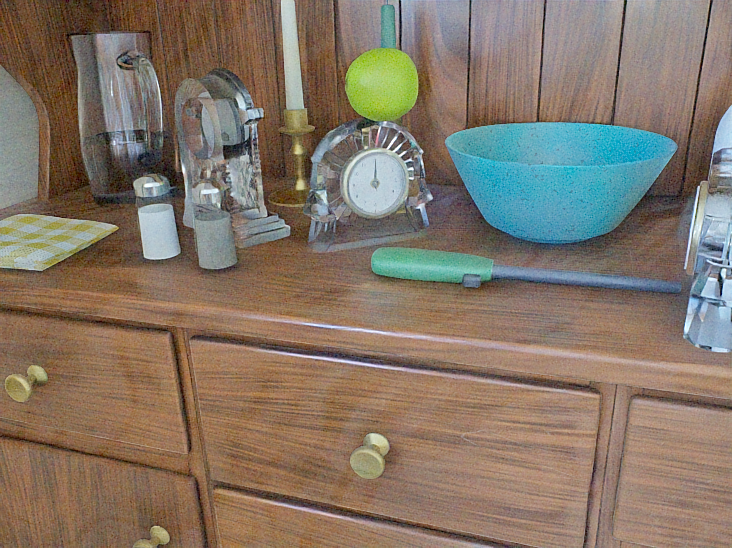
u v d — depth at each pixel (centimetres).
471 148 74.6
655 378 44.8
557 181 58.5
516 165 58.8
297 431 58.7
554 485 52.4
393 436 55.6
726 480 47.6
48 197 88.3
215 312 54.6
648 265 60.3
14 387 64.4
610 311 51.7
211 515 68.1
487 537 57.9
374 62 59.7
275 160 95.8
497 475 53.7
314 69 88.9
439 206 80.1
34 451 71.6
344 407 56.0
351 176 63.4
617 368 45.4
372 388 54.4
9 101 92.6
